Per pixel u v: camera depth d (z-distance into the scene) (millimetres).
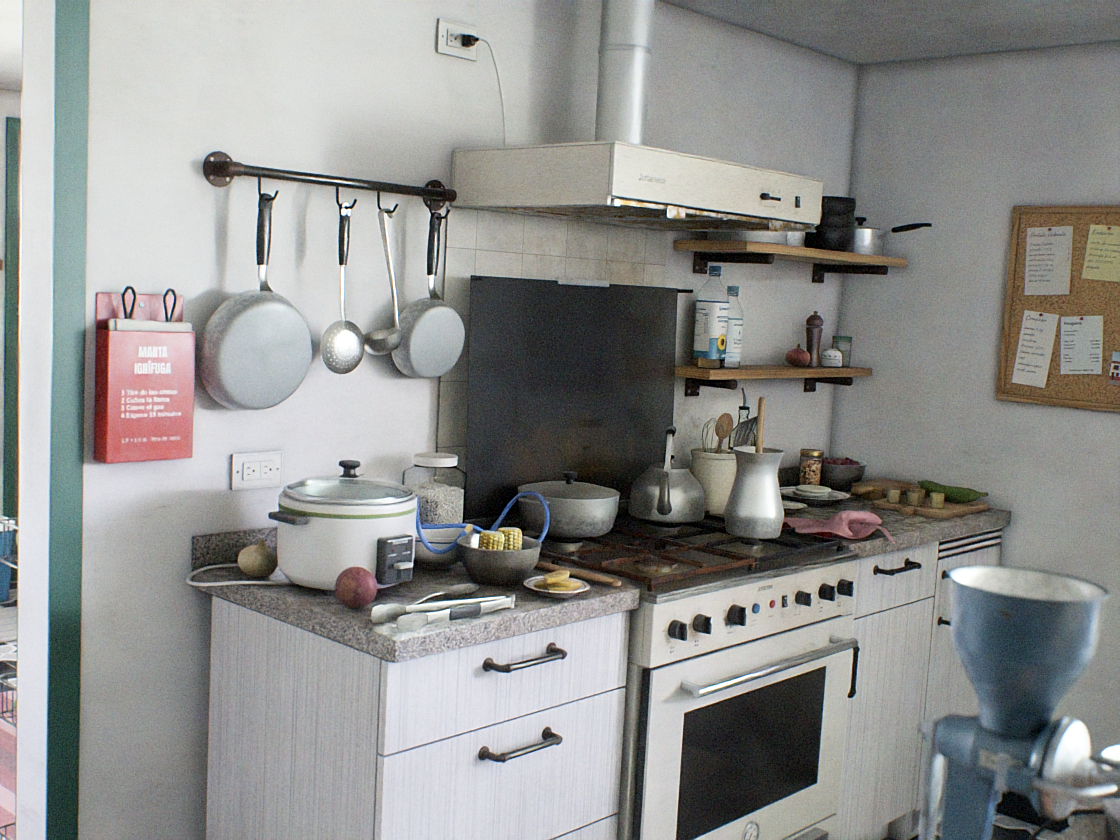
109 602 2321
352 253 2631
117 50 2215
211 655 2399
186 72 2315
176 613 2424
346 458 2679
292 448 2576
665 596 2461
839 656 2979
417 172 2732
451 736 2164
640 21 2876
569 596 2348
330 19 2528
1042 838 3580
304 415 2588
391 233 2699
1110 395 3466
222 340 2327
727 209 2756
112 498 2302
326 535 2234
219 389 2364
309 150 2526
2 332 5696
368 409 2707
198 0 2316
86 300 2225
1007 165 3651
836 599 2951
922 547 3344
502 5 2857
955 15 3227
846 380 3856
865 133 3960
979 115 3703
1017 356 3641
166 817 2458
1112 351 3458
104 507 2293
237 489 2482
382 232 2592
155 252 2310
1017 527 3674
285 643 2229
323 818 2171
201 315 2392
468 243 2853
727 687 2544
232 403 2394
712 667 2603
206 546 2448
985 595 1106
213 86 2357
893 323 3920
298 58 2484
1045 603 1081
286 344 2426
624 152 2491
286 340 2423
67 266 2187
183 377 2323
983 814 1173
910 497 3560
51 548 2222
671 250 3393
